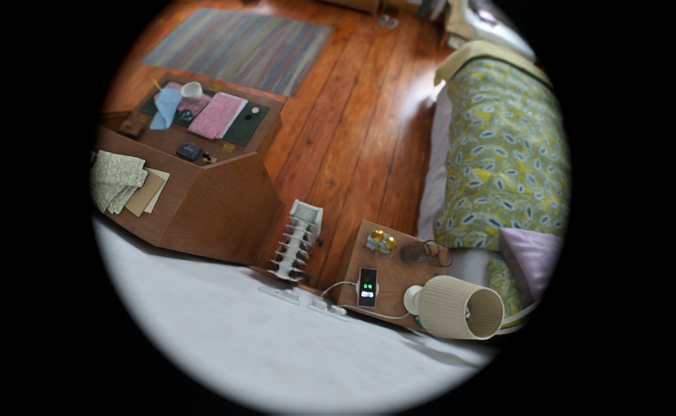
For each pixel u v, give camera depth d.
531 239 0.716
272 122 0.962
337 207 1.609
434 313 0.546
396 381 0.263
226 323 0.279
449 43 2.615
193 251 0.632
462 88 1.454
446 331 0.512
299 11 2.732
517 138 1.055
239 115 0.965
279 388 0.166
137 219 0.472
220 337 0.227
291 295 0.684
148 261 0.400
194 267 0.579
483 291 0.535
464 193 1.060
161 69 2.119
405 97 2.147
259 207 1.097
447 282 0.584
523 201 0.898
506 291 0.682
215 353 0.185
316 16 2.696
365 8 2.700
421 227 1.523
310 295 1.075
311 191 1.647
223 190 0.705
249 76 2.113
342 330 0.513
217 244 0.777
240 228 0.945
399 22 2.798
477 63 1.411
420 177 1.769
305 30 2.521
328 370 0.245
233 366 0.175
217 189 0.668
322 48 2.389
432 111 2.097
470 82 1.377
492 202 0.938
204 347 0.187
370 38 2.552
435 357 0.478
